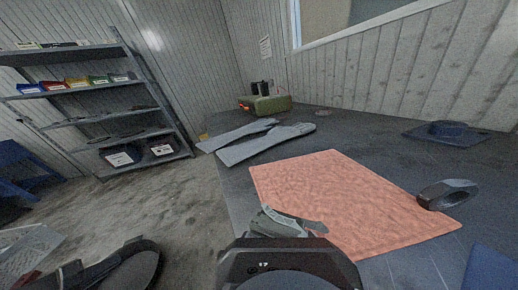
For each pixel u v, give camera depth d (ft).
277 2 2.966
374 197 0.807
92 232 3.629
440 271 0.507
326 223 0.711
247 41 4.919
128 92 5.904
